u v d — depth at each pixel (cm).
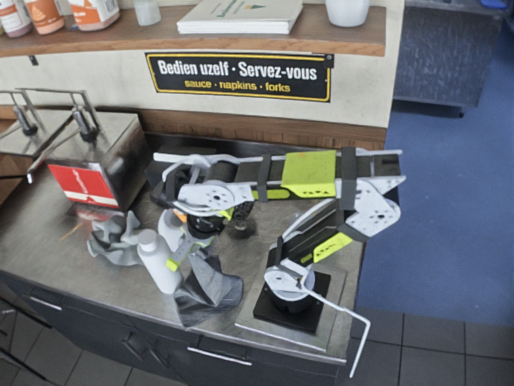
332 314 79.4
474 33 220.8
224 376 119.6
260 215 102.8
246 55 89.5
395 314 172.6
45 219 109.2
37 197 116.6
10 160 155.7
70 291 90.4
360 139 98.3
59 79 111.5
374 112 92.5
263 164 56.3
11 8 80.5
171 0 83.7
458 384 145.6
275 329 78.3
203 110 106.7
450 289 177.9
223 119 105.7
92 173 96.8
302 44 63.7
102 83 108.5
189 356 112.0
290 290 74.4
